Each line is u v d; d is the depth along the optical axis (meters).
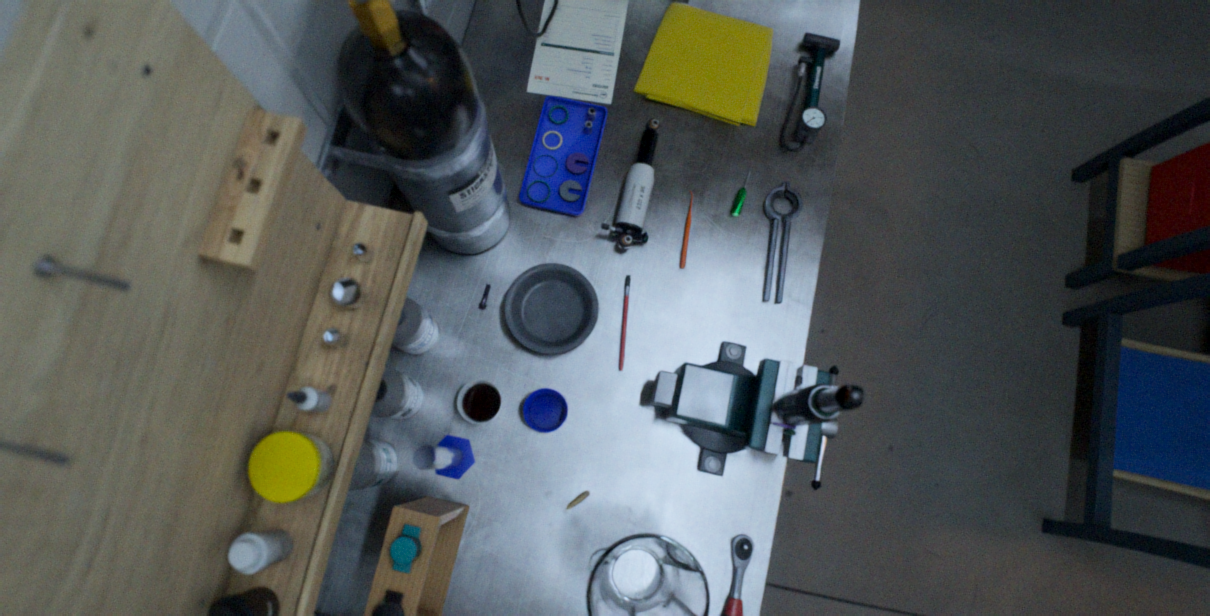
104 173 0.406
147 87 0.425
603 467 1.045
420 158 0.751
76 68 0.368
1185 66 2.189
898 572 1.862
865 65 2.189
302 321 0.738
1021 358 1.988
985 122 2.149
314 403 0.687
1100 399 1.773
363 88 0.663
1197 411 1.818
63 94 0.364
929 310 2.019
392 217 0.775
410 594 0.817
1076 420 1.949
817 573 1.863
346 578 1.011
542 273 1.081
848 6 1.216
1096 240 2.066
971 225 2.075
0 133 0.340
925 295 2.028
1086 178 2.073
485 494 1.037
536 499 1.035
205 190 0.516
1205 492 1.792
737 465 1.046
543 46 1.197
